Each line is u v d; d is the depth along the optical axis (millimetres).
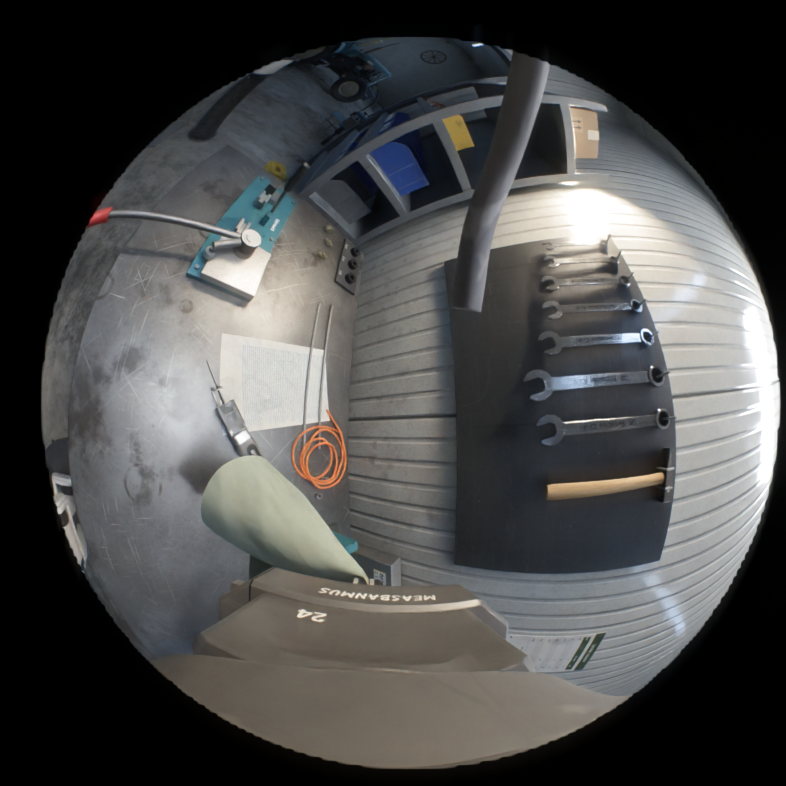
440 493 489
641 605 157
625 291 304
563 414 370
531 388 411
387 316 651
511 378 435
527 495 381
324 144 1284
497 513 405
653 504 229
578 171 341
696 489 167
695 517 148
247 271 311
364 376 659
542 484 370
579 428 331
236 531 121
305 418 485
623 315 310
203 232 217
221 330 302
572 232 382
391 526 539
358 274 715
